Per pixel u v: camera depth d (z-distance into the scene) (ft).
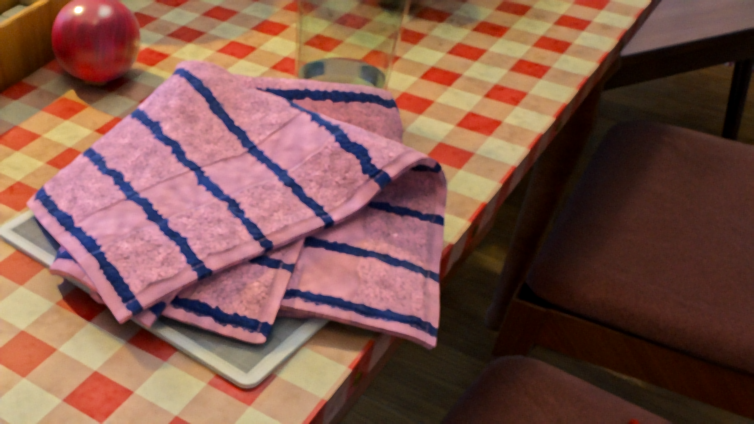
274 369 1.306
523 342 3.156
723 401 2.874
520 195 5.928
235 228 1.400
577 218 3.195
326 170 1.468
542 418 2.477
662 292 2.872
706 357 2.786
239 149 1.545
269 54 2.087
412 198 1.500
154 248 1.372
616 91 6.973
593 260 3.000
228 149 1.546
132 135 1.592
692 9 5.129
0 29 1.883
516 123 1.827
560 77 1.974
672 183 3.333
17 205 1.640
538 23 2.187
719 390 2.856
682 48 4.823
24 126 1.857
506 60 2.041
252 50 2.105
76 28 1.845
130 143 1.576
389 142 1.454
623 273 2.945
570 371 4.698
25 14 1.935
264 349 1.325
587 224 3.158
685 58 5.001
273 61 2.060
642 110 6.742
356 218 1.460
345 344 1.346
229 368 1.296
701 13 5.085
